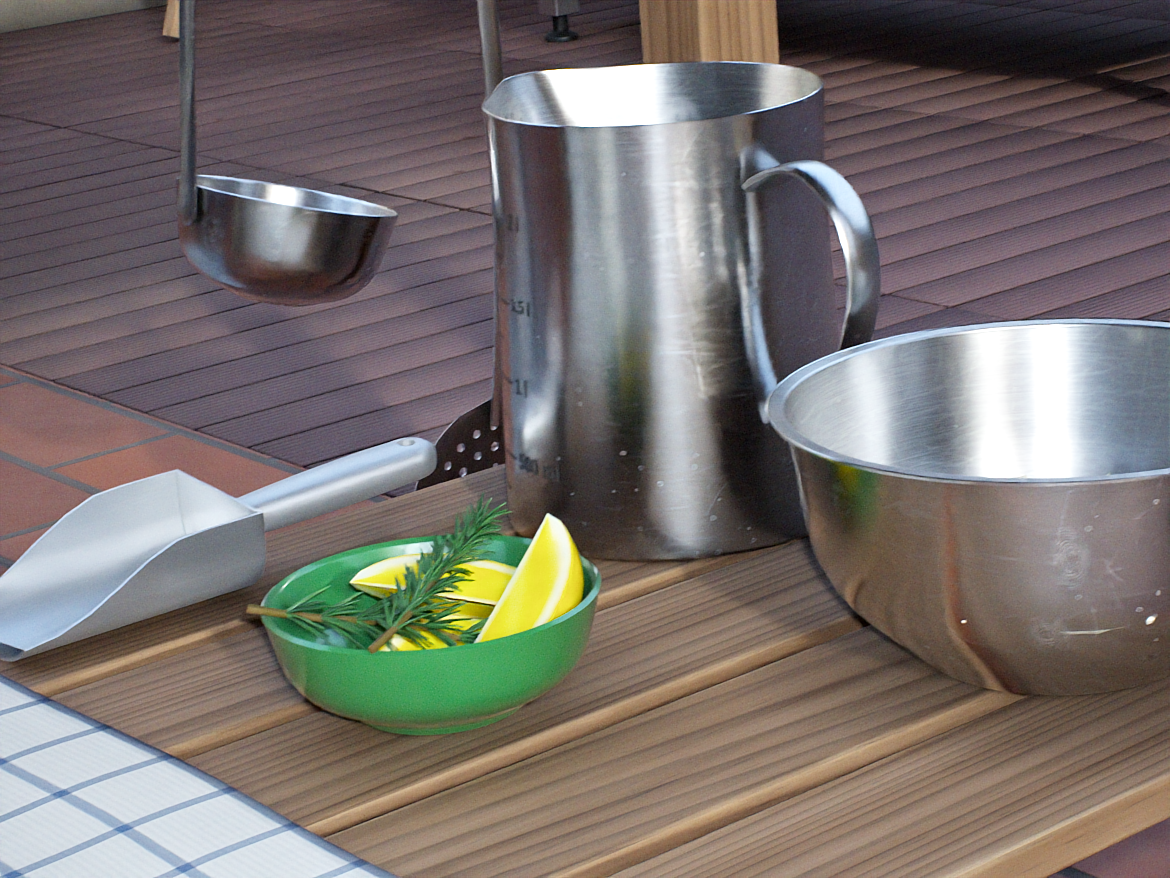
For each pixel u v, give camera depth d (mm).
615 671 1027
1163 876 1339
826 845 876
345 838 907
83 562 1137
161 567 1090
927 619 946
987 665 955
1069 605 921
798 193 1123
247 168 3162
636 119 1223
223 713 1016
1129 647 935
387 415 2178
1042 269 2462
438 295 2533
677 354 1112
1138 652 939
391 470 1177
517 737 975
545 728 981
